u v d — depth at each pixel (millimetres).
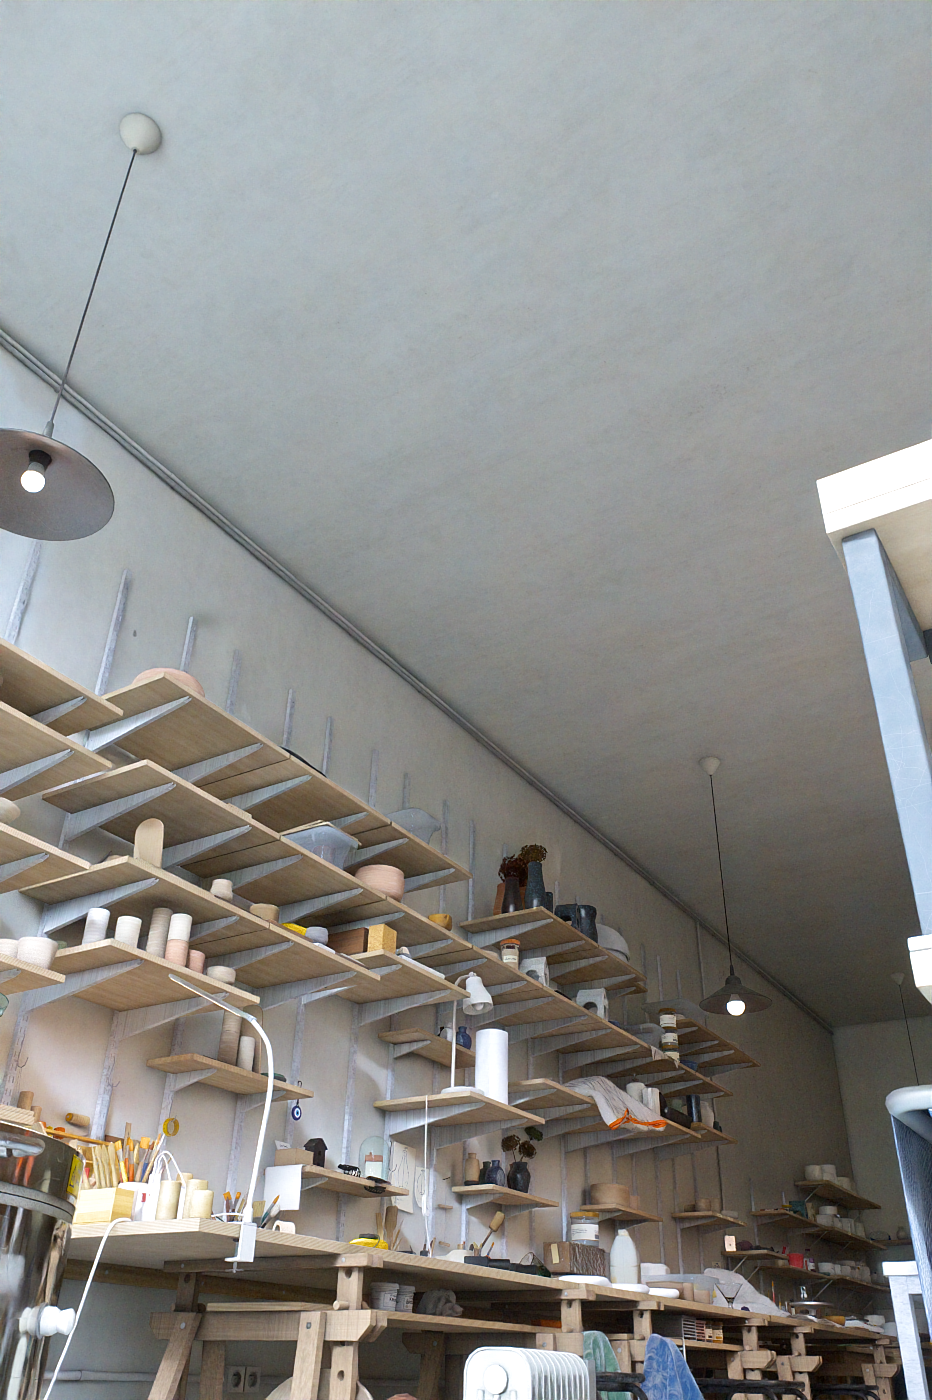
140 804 3134
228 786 3725
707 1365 4534
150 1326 2781
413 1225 4174
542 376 3693
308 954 3436
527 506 4242
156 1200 2472
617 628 4913
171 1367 2632
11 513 2414
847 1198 8639
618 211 3167
